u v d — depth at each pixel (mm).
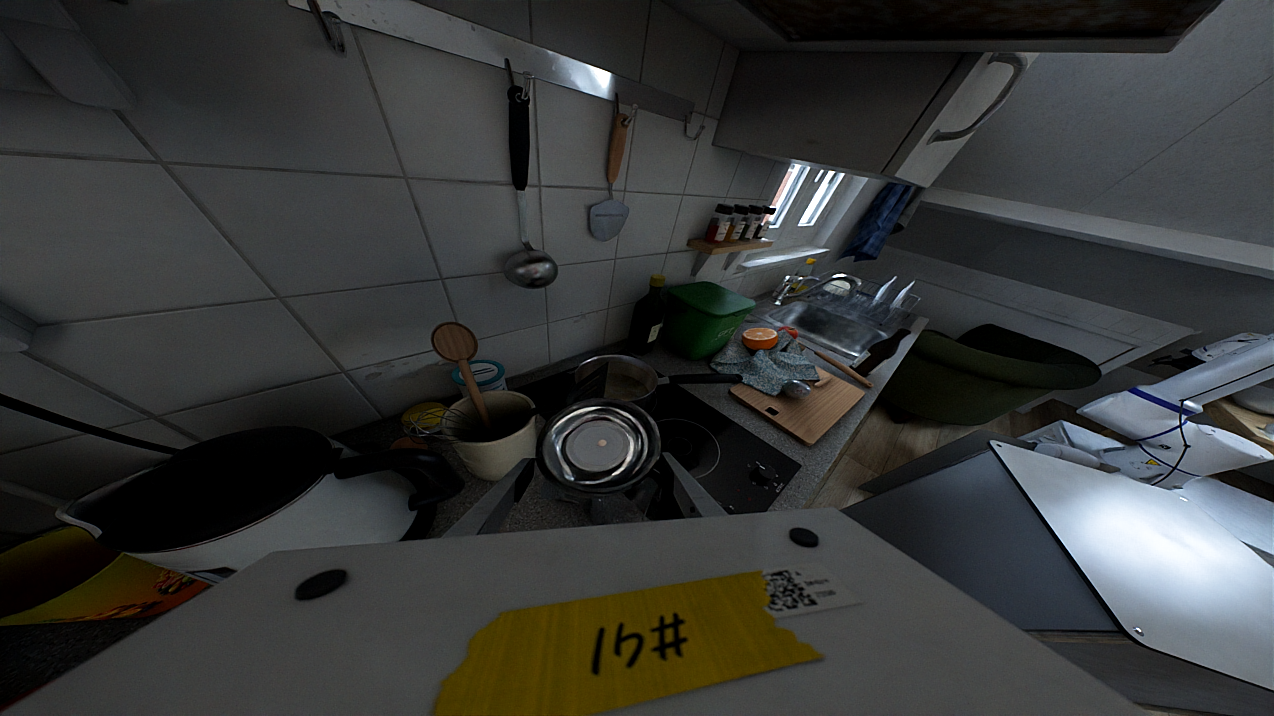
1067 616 528
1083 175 1269
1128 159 1145
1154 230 1307
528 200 425
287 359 370
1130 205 1284
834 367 917
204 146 238
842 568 61
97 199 225
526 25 307
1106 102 1034
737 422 655
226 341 324
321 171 286
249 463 250
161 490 226
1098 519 624
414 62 277
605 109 409
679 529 74
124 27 193
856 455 1691
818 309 1321
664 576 58
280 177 273
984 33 307
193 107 225
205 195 254
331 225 315
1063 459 771
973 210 1585
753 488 522
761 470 534
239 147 249
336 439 478
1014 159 1346
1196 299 1522
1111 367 1940
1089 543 572
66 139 204
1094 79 998
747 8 343
